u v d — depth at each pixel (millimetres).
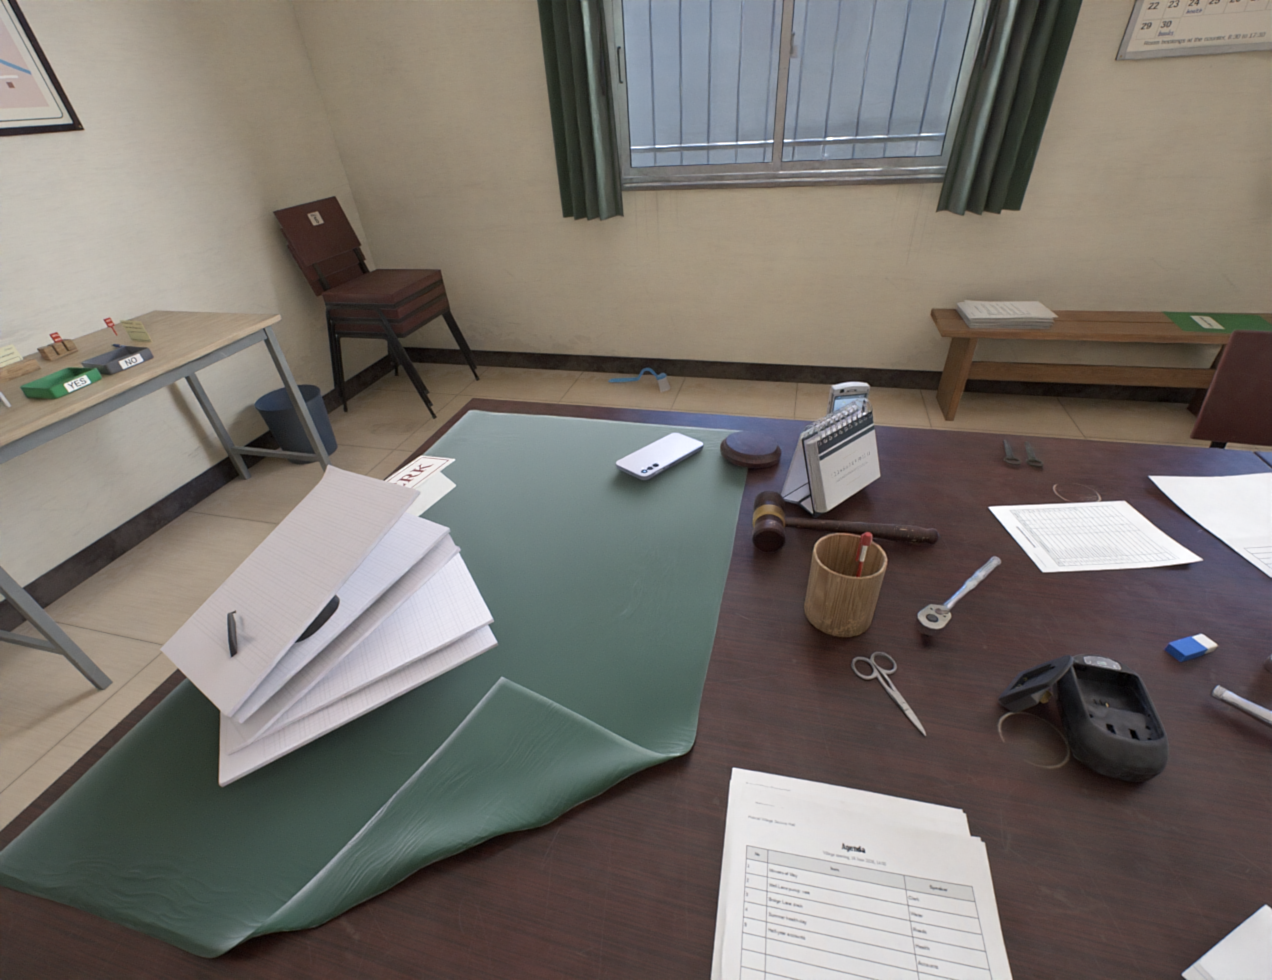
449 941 477
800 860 496
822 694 646
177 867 536
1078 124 2163
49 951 488
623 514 940
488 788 577
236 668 608
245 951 479
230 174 2407
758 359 3016
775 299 2816
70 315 1930
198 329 1934
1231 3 1890
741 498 957
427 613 714
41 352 1747
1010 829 522
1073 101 2130
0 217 1737
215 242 2376
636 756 583
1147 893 476
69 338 1934
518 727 632
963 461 1009
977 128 2133
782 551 845
